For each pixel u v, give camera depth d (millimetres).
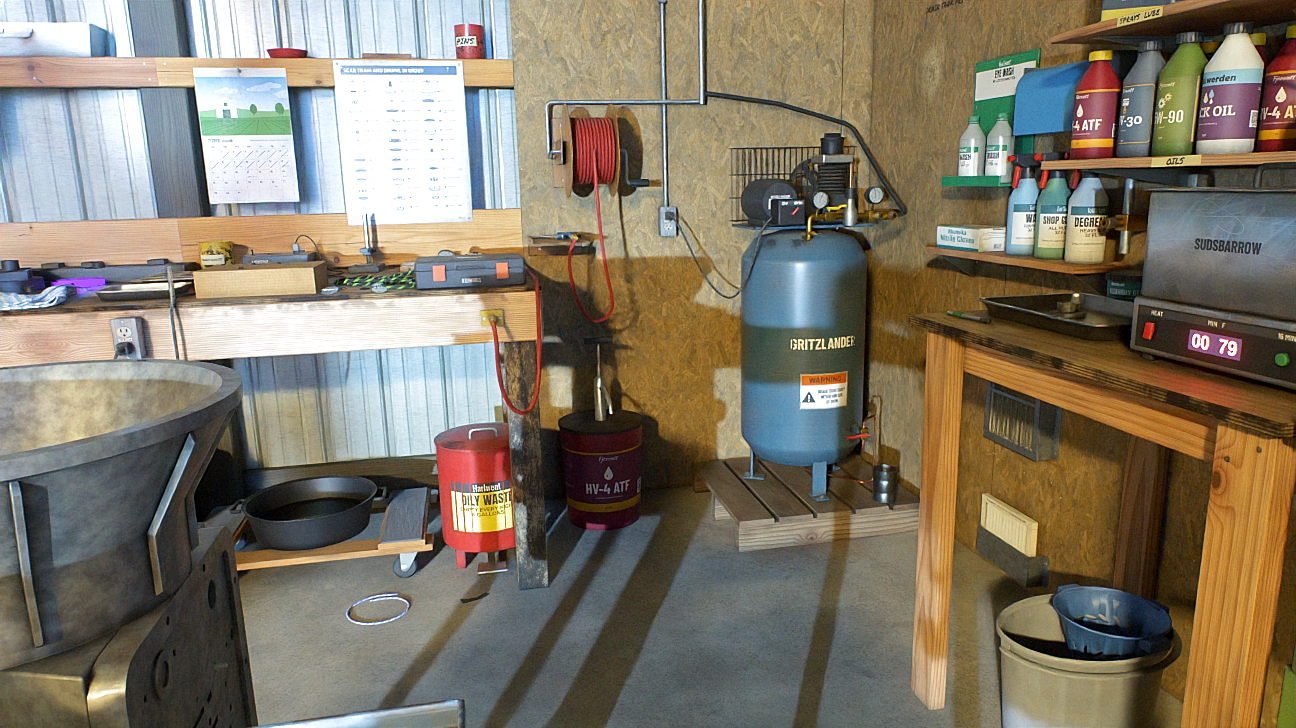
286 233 2928
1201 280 1250
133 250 2842
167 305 2185
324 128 3012
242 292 2287
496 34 3066
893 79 3084
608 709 1996
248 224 2898
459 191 3013
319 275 2386
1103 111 1774
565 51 2995
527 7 2940
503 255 2472
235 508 2704
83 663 671
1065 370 1387
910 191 3019
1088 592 1911
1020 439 2434
